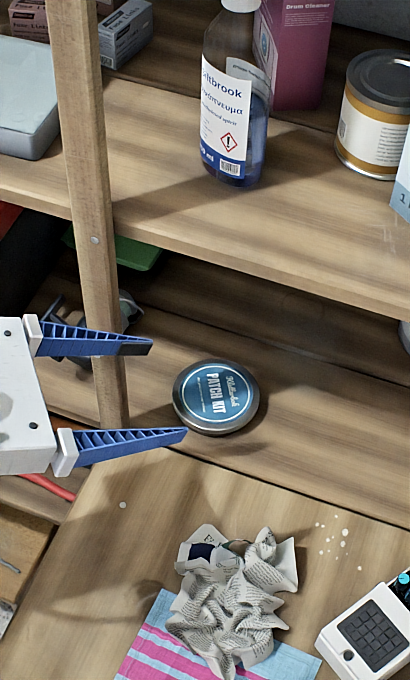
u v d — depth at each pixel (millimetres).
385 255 737
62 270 1194
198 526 966
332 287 719
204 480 1002
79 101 636
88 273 794
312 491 997
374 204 775
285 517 976
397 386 1091
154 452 1023
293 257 732
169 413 1057
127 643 882
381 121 742
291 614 906
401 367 1110
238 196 776
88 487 992
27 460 662
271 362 1109
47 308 1152
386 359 1117
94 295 817
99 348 779
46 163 796
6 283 1066
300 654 879
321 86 836
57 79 627
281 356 1115
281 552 942
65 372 1090
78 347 768
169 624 860
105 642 882
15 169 790
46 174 787
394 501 992
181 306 1161
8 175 785
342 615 854
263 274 738
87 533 957
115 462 1013
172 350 1116
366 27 952
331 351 1122
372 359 1116
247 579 895
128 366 1098
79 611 901
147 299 1167
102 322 846
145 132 827
